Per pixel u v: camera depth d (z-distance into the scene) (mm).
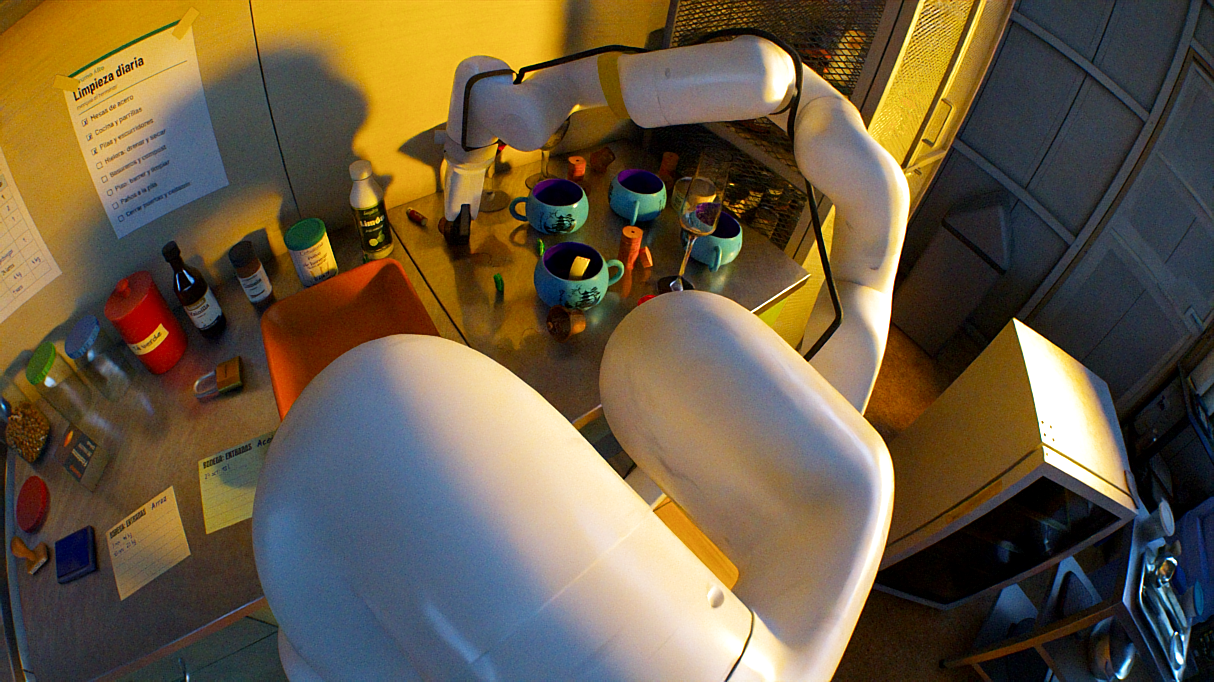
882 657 1143
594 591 94
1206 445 751
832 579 120
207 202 538
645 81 427
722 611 103
